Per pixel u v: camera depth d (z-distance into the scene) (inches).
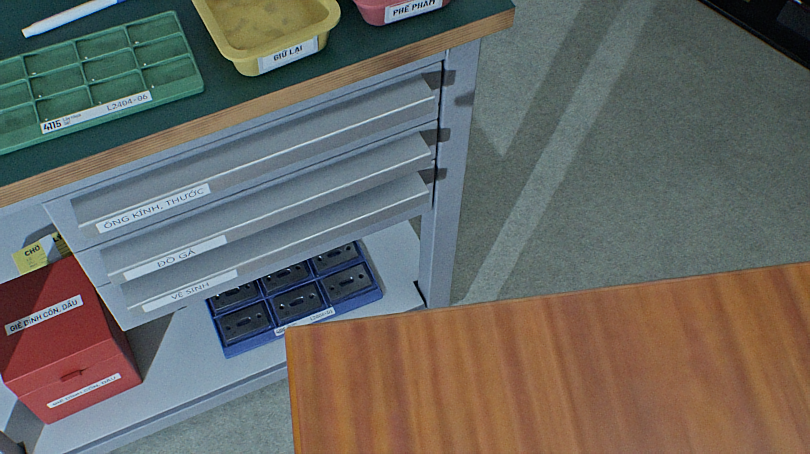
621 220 65.56
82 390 50.08
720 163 68.03
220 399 53.75
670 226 65.26
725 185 67.02
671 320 29.56
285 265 44.04
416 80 35.84
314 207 38.24
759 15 74.88
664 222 65.44
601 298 29.99
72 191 32.74
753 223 65.33
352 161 38.56
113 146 30.55
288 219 38.13
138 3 33.90
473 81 37.90
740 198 66.43
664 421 27.83
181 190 33.35
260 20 33.19
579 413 27.98
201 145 33.73
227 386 52.82
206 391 52.57
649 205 66.19
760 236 64.78
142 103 31.12
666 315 29.65
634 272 63.39
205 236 36.74
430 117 38.88
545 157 68.45
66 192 32.63
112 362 49.13
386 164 38.47
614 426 27.76
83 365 47.95
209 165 33.84
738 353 28.95
